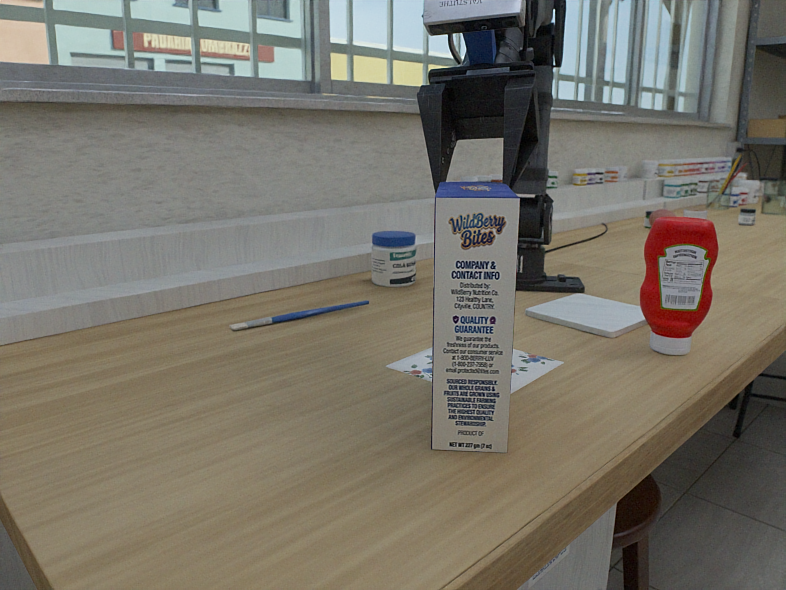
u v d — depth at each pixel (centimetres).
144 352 69.6
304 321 81.4
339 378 62.4
